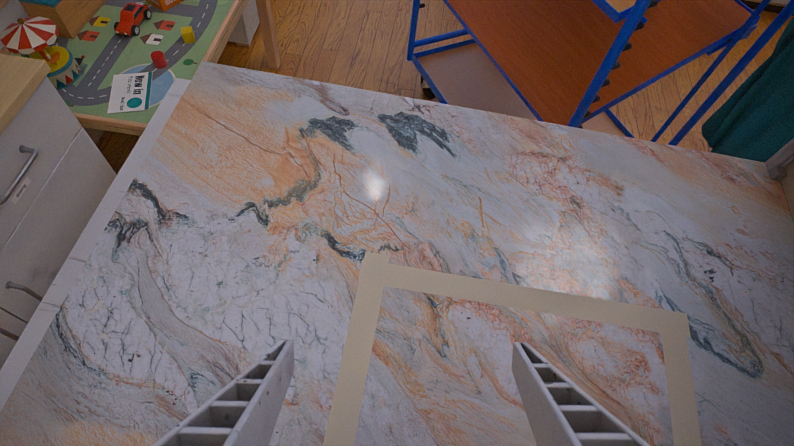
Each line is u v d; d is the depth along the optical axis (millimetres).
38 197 998
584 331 652
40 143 980
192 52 1381
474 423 581
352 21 2283
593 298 679
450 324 645
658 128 2044
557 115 1245
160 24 1436
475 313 656
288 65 2096
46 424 549
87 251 669
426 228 722
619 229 744
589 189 781
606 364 630
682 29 1227
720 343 656
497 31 1398
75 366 585
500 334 642
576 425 104
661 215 763
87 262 657
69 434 545
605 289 688
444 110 853
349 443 560
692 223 759
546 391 111
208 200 722
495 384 607
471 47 1966
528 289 679
